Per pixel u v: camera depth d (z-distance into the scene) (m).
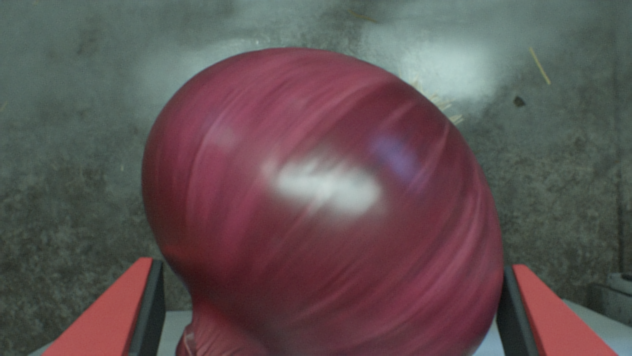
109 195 1.328
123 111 1.330
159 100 1.331
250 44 1.333
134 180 1.328
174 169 0.177
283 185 0.165
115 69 1.331
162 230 0.187
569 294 1.332
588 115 1.336
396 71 1.335
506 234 1.333
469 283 0.175
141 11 1.332
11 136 1.328
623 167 1.336
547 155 1.335
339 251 0.164
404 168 0.169
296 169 0.165
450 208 0.172
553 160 1.335
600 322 1.048
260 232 0.166
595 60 1.338
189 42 1.332
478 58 1.336
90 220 1.327
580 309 1.168
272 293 0.170
